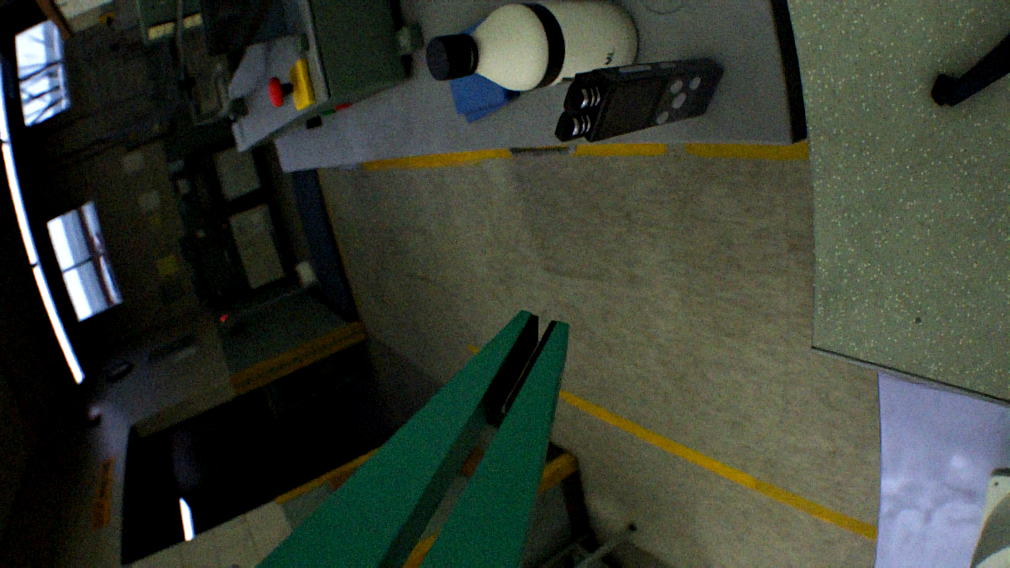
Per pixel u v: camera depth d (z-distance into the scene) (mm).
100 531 2014
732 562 1563
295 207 4995
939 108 155
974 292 166
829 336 246
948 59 141
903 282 199
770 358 1203
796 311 1096
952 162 159
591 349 1826
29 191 4216
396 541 104
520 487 112
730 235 1186
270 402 4242
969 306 170
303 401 4446
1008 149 132
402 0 580
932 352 193
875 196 199
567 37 306
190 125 5403
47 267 4532
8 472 2308
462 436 125
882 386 337
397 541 104
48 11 752
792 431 1205
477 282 2336
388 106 717
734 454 1413
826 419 1102
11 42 3548
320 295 5212
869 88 181
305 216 4507
